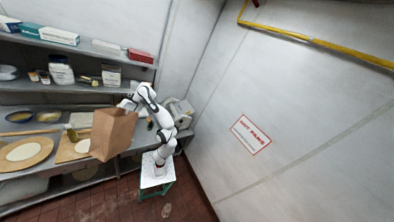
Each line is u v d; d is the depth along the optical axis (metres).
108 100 1.308
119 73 1.046
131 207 1.308
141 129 1.372
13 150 0.633
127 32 0.968
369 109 0.524
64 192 1.003
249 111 1.108
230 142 1.313
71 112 1.090
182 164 2.132
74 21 0.721
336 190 0.633
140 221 1.241
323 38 0.653
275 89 0.912
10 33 0.494
